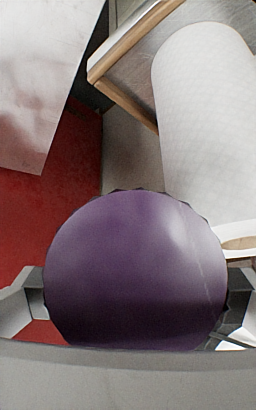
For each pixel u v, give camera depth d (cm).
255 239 19.1
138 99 32.3
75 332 7.9
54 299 8.0
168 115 21.2
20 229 83.5
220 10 20.0
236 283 7.9
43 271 8.2
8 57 31.6
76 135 119.0
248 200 13.4
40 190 94.2
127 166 111.1
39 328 77.0
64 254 8.0
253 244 19.1
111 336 7.8
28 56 31.5
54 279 8.0
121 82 29.8
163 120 22.2
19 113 42.1
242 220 13.2
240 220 13.3
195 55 20.0
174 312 7.7
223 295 7.5
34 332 75.4
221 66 18.2
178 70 21.0
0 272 74.3
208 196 15.2
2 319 8.2
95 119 134.4
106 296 7.9
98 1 24.5
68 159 110.1
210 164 15.8
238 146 14.9
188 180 17.1
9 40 29.1
